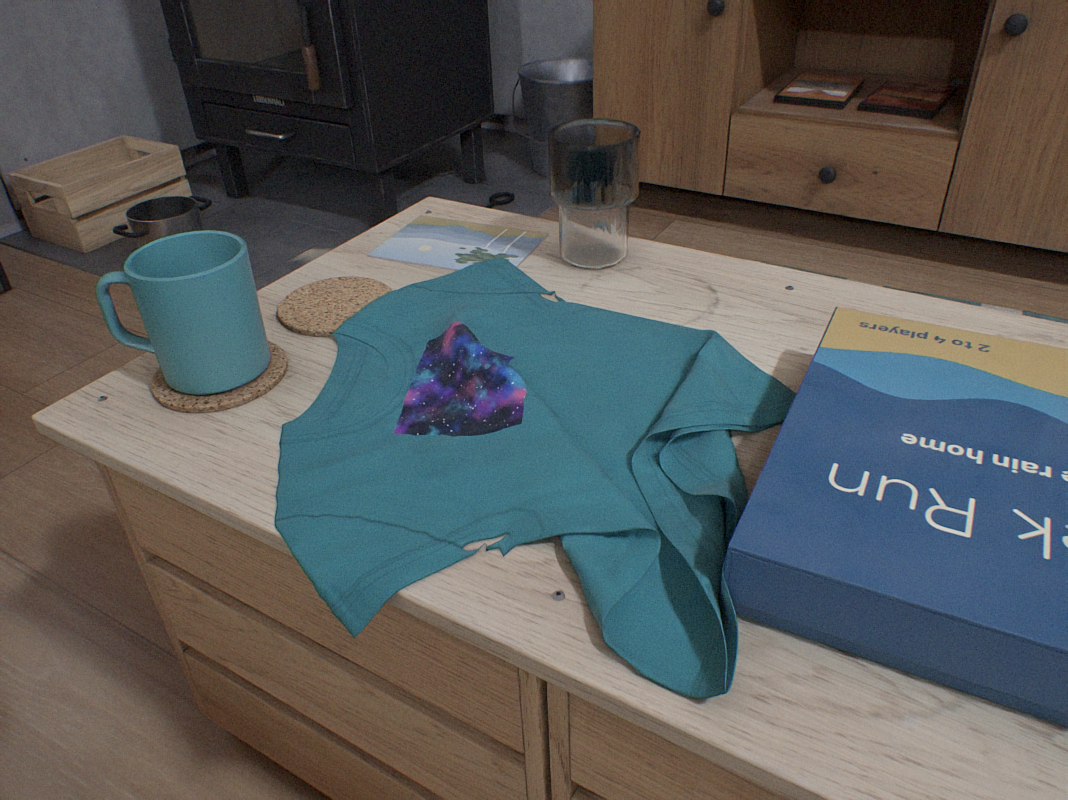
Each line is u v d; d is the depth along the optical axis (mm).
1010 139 1433
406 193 2054
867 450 458
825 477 441
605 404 587
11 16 1795
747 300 708
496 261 782
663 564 459
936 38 1748
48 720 862
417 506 506
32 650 939
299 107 1757
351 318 692
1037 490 426
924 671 392
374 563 468
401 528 491
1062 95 1363
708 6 1556
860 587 379
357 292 737
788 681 397
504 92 2350
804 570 390
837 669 401
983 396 495
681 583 447
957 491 428
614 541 469
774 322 676
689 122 1719
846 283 726
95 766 817
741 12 1574
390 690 577
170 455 562
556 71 2136
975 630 362
